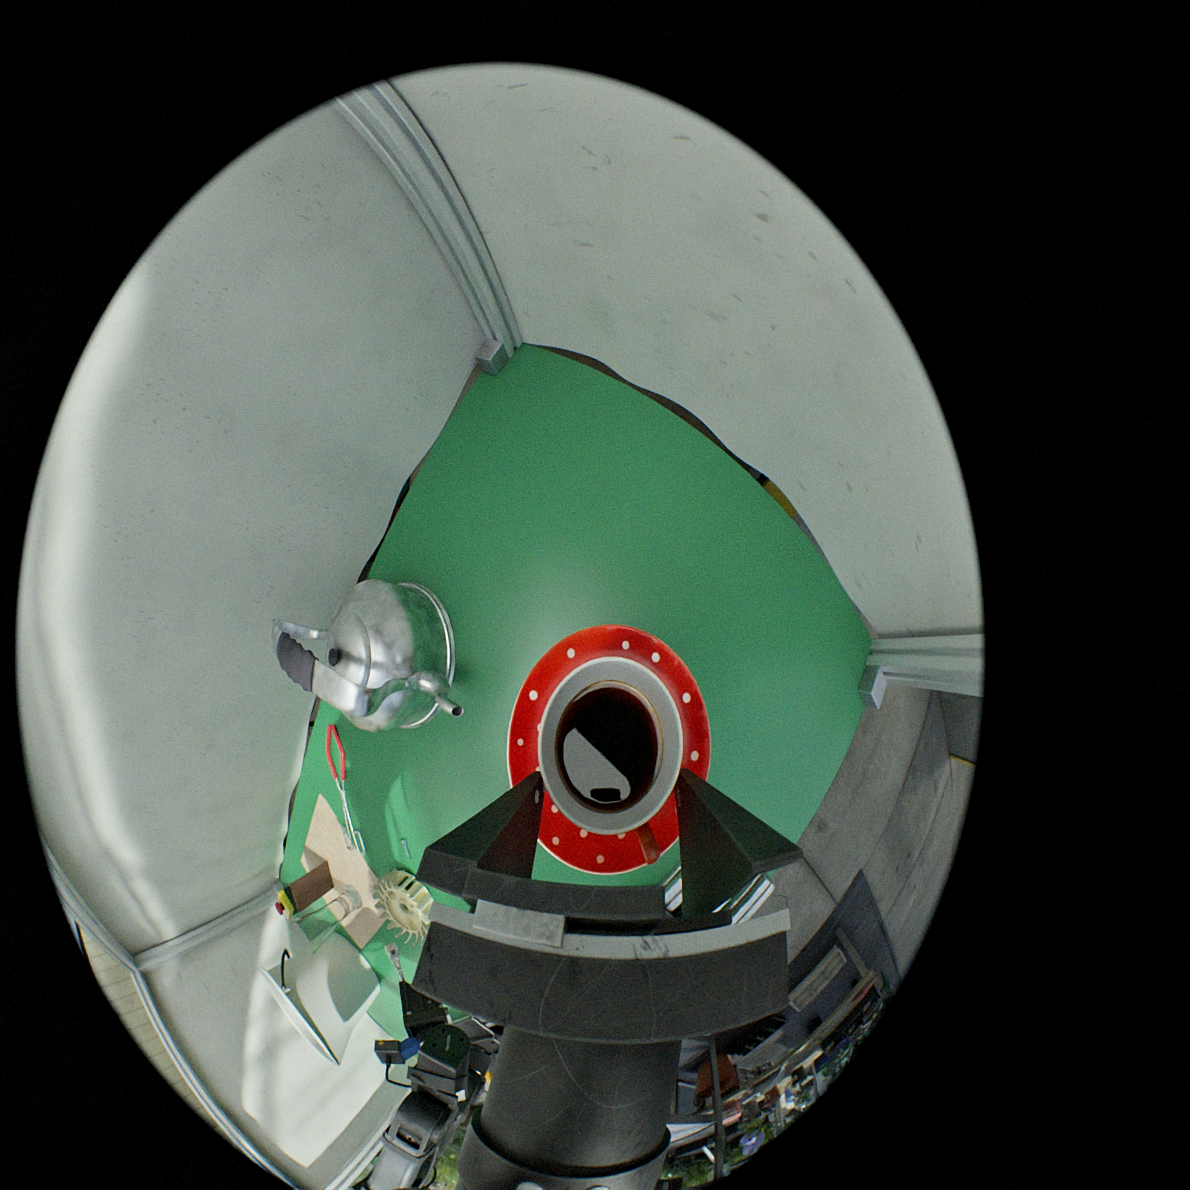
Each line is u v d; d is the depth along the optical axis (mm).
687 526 294
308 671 237
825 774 209
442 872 72
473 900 64
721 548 278
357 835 492
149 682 180
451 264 216
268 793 491
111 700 119
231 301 82
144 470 95
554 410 350
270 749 455
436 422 399
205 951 311
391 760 451
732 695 276
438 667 382
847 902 430
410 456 410
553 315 285
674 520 300
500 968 50
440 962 53
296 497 286
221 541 227
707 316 144
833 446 116
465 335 338
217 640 269
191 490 160
